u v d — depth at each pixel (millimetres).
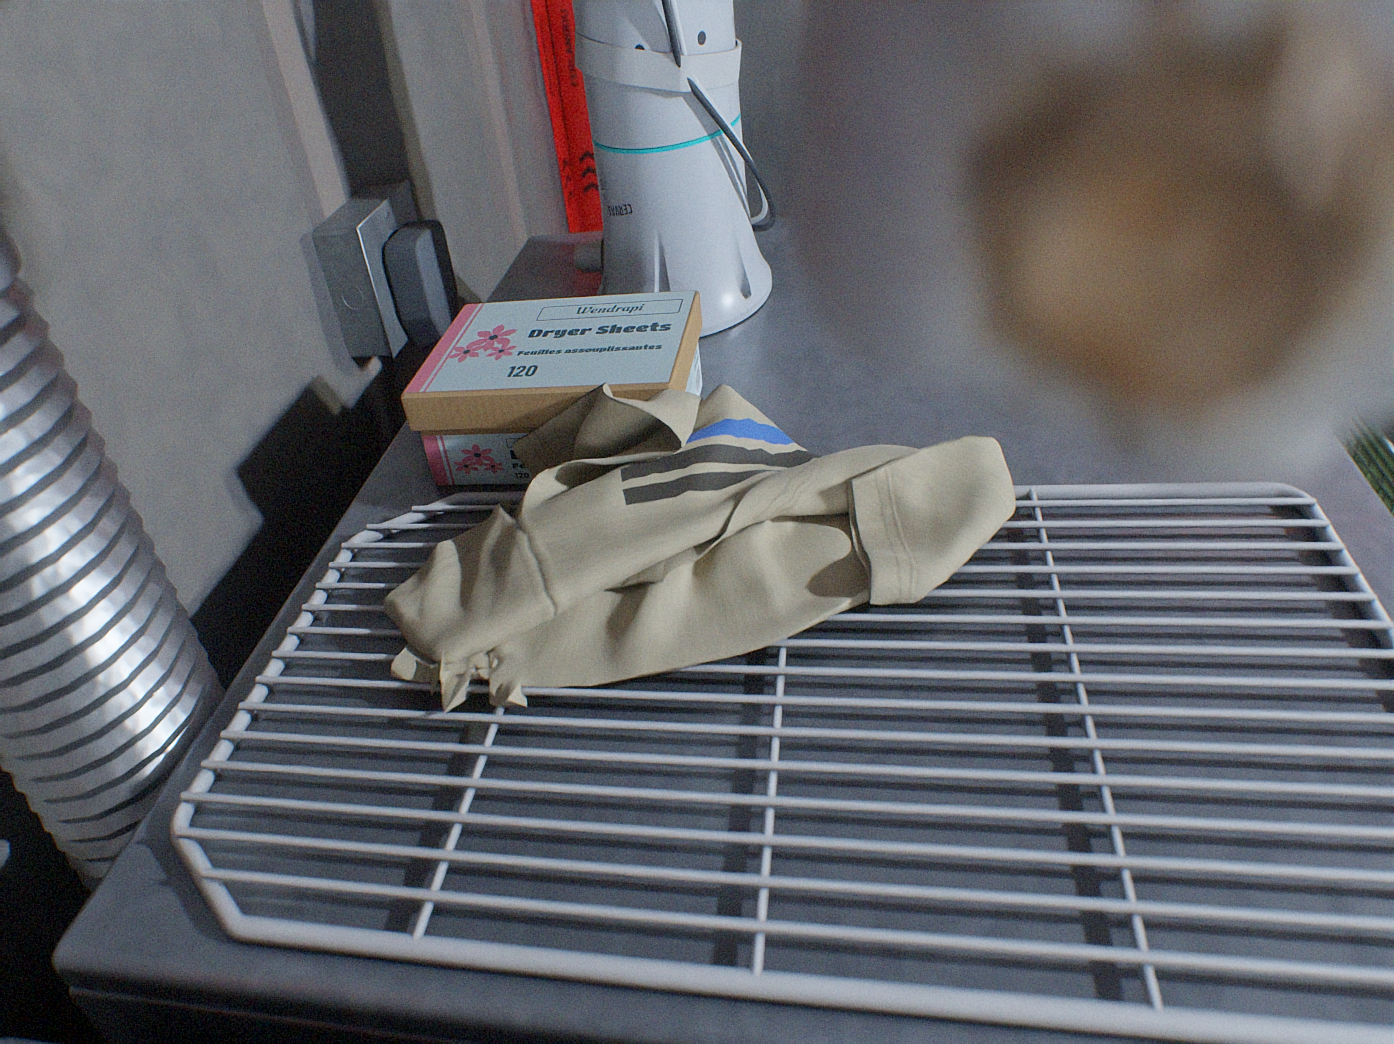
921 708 382
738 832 360
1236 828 321
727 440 489
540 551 454
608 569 439
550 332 580
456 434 556
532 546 457
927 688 403
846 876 340
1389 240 51
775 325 686
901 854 343
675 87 607
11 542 368
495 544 474
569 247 865
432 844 375
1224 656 393
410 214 801
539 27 1250
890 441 551
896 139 61
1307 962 293
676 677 428
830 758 381
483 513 551
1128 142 51
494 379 541
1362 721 347
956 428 552
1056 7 51
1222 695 378
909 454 463
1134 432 66
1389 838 311
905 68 60
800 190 75
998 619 413
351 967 338
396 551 533
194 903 368
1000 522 449
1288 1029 272
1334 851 320
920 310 66
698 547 456
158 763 443
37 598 380
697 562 466
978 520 443
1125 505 463
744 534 460
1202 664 391
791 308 704
